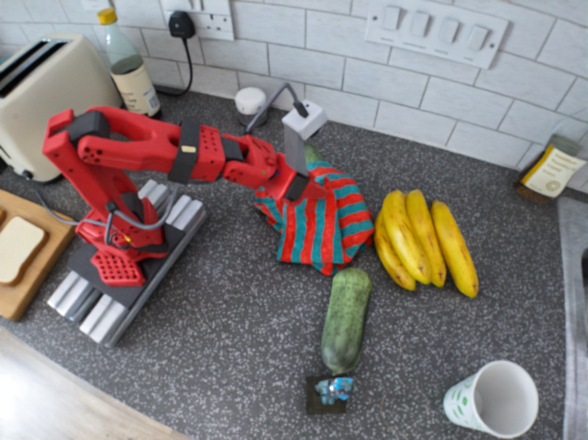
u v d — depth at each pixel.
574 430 0.356
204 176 0.332
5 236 0.498
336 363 0.388
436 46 0.479
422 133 0.635
